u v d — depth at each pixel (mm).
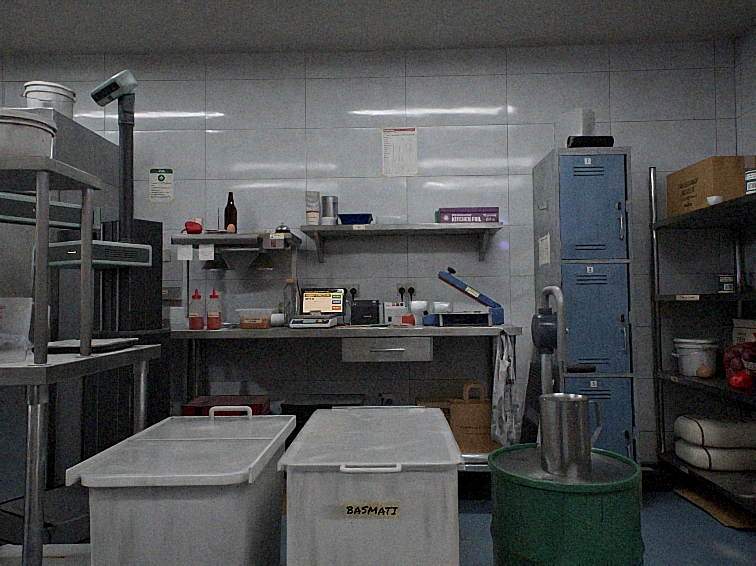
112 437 2350
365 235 3316
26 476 1250
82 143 2896
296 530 1226
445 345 3302
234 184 3368
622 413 2811
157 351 1799
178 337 2741
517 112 3349
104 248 2147
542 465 1451
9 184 1407
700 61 3339
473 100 3358
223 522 1243
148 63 3409
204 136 3384
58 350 1546
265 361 3321
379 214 3342
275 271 3341
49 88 2869
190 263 3354
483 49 3369
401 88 3370
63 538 1985
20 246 2626
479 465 2711
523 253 3315
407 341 2727
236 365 3324
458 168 3344
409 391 3297
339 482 1227
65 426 2720
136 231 2385
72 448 2778
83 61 3418
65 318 2725
